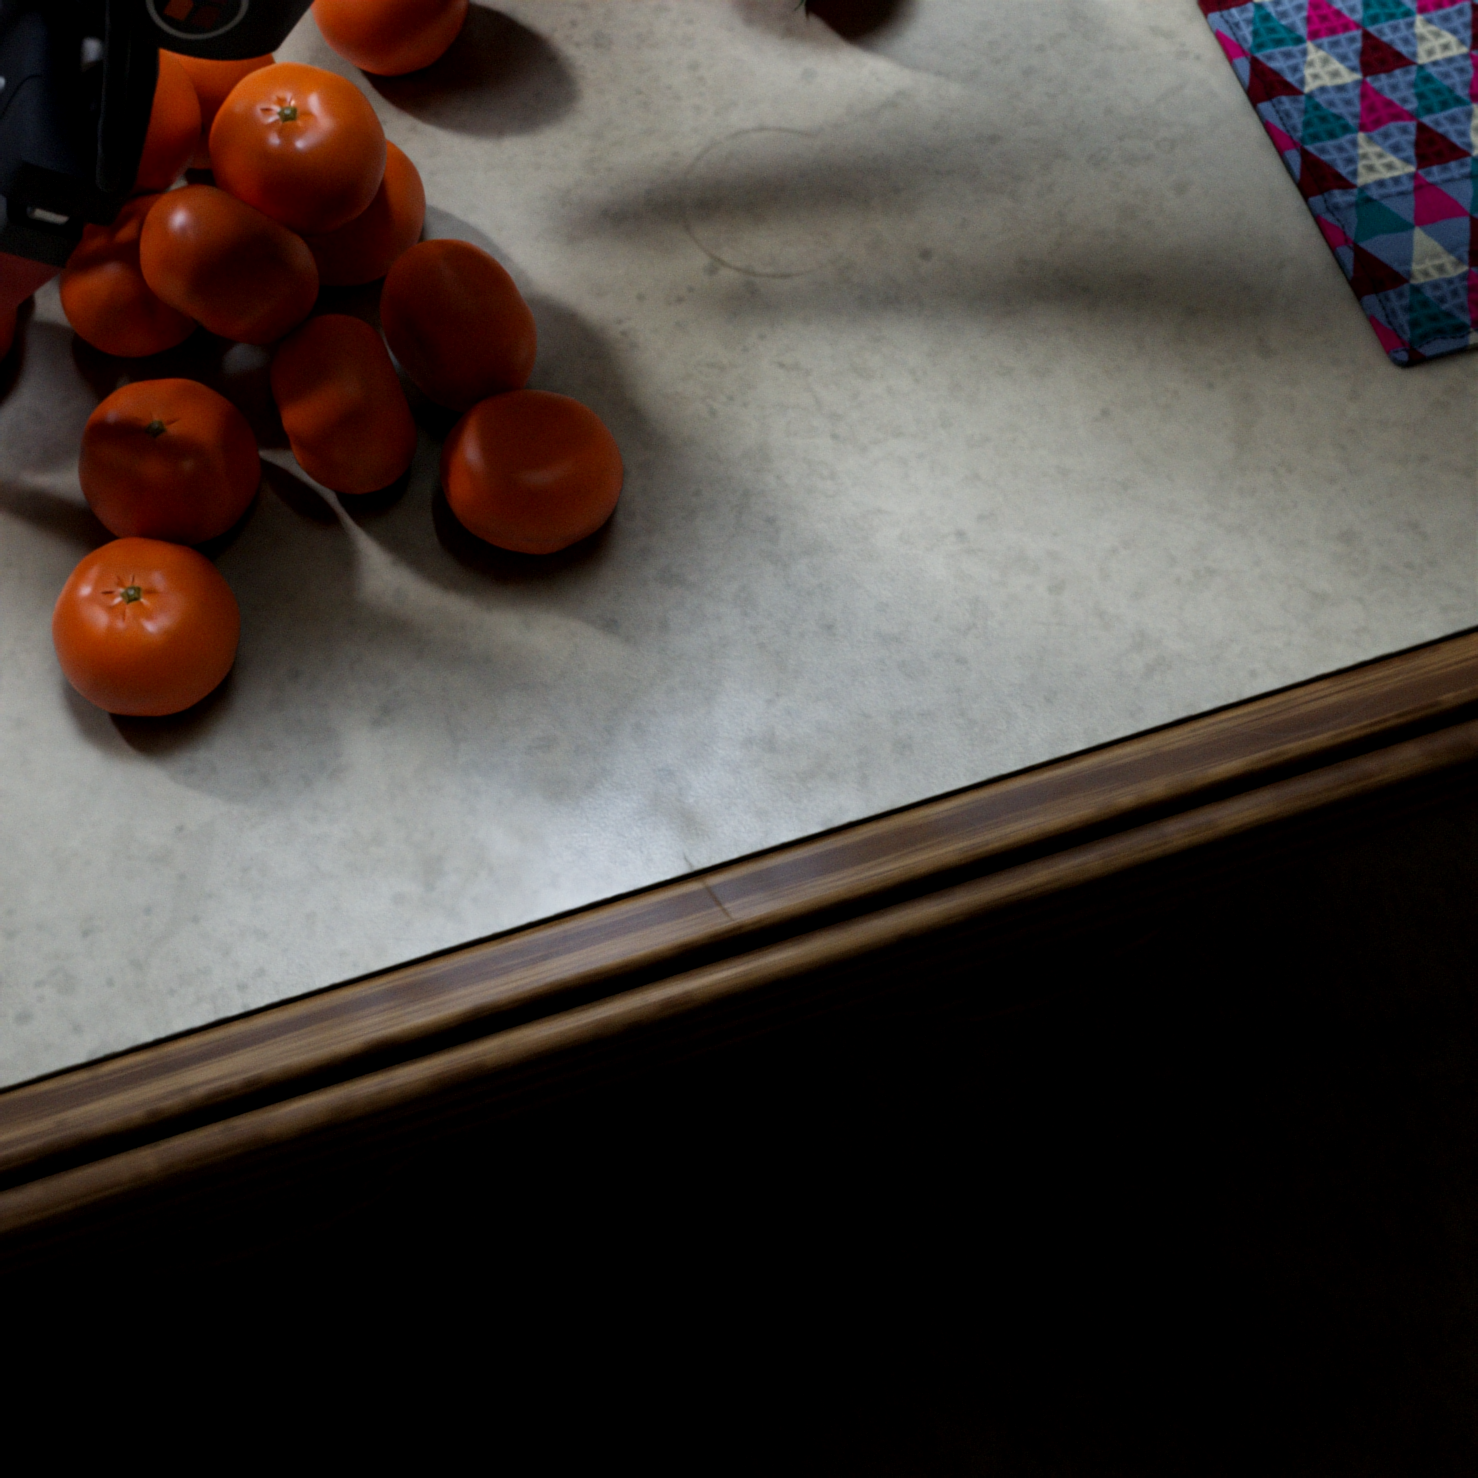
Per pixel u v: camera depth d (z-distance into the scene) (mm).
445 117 796
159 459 687
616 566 719
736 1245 1387
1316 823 713
